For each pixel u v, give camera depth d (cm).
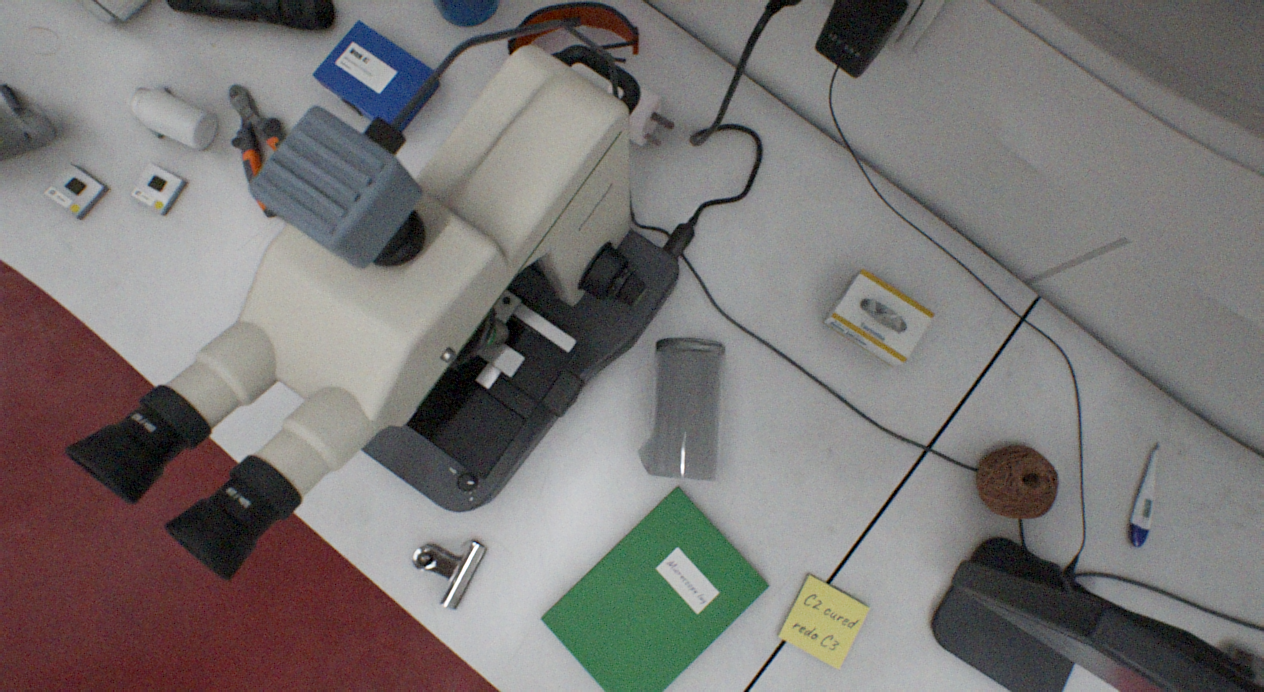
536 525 77.2
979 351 79.7
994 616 74.6
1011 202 71.2
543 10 80.5
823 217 81.9
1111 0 42.3
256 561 149.5
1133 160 46.8
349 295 37.4
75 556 149.7
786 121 83.5
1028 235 73.8
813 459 78.1
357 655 146.8
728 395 79.1
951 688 74.7
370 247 32.3
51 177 82.8
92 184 81.6
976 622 74.5
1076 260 71.5
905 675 74.9
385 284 37.8
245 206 82.2
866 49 48.8
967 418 78.7
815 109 81.4
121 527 150.5
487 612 75.9
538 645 75.5
